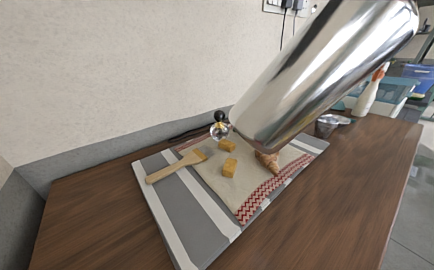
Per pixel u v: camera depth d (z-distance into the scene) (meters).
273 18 0.633
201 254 0.232
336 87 0.139
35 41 0.293
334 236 0.259
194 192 0.332
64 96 0.348
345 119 0.590
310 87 0.140
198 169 0.389
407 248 0.905
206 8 0.457
